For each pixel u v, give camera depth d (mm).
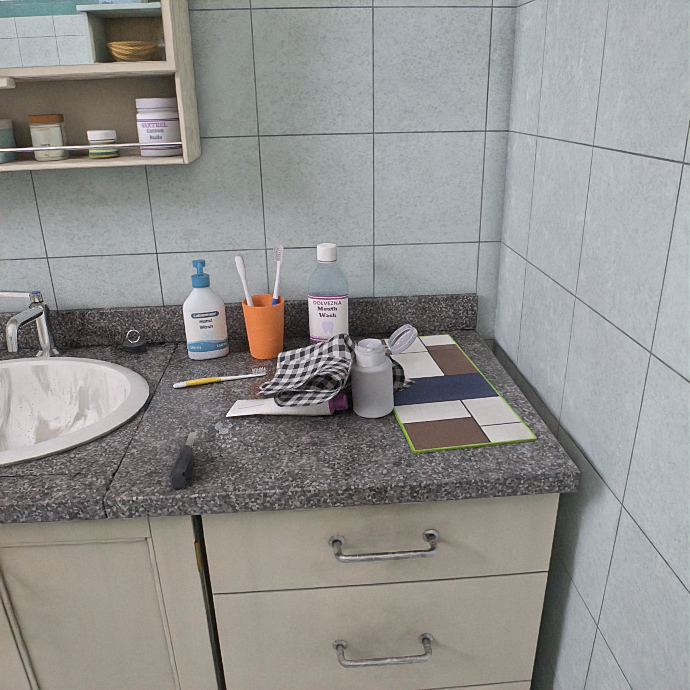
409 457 788
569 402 879
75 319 1140
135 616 843
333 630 867
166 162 936
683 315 597
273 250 1073
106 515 726
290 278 1158
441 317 1190
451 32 1017
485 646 901
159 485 740
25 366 1066
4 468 777
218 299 1070
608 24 710
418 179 1106
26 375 1070
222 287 1156
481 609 872
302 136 1064
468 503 799
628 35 668
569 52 820
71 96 1008
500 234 1155
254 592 833
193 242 1120
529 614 883
